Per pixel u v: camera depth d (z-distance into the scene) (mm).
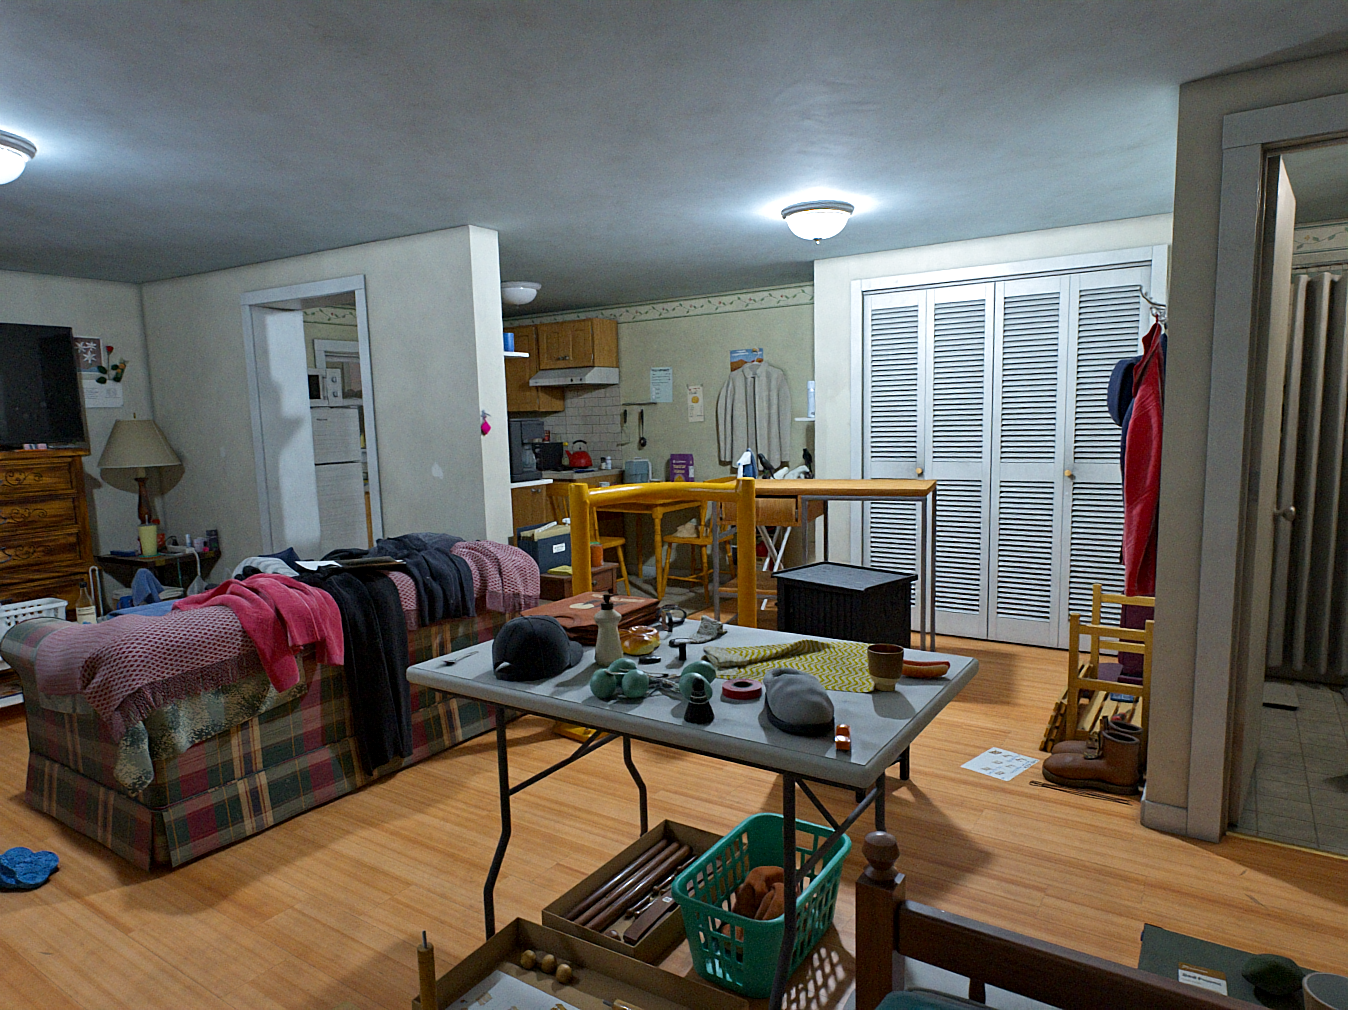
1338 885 2350
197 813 2649
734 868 2281
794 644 2140
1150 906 2277
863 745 1553
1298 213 4187
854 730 1627
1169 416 2536
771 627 4308
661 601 6123
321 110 2435
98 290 5101
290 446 5017
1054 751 3180
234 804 2743
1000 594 4785
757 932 1903
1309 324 3863
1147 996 1117
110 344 5169
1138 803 2860
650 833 2596
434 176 3129
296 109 2422
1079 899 2319
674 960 2109
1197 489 2519
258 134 2622
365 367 4365
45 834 2858
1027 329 4550
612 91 2353
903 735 1612
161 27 1900
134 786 2464
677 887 2041
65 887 2524
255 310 4799
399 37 1984
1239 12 1977
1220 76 2368
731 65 2199
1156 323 2726
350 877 2535
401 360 4254
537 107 2459
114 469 5222
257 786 2810
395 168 3016
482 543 3742
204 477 5205
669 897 2313
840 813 2848
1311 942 2109
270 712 2854
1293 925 2179
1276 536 3934
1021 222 4215
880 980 1320
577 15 1900
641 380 6891
